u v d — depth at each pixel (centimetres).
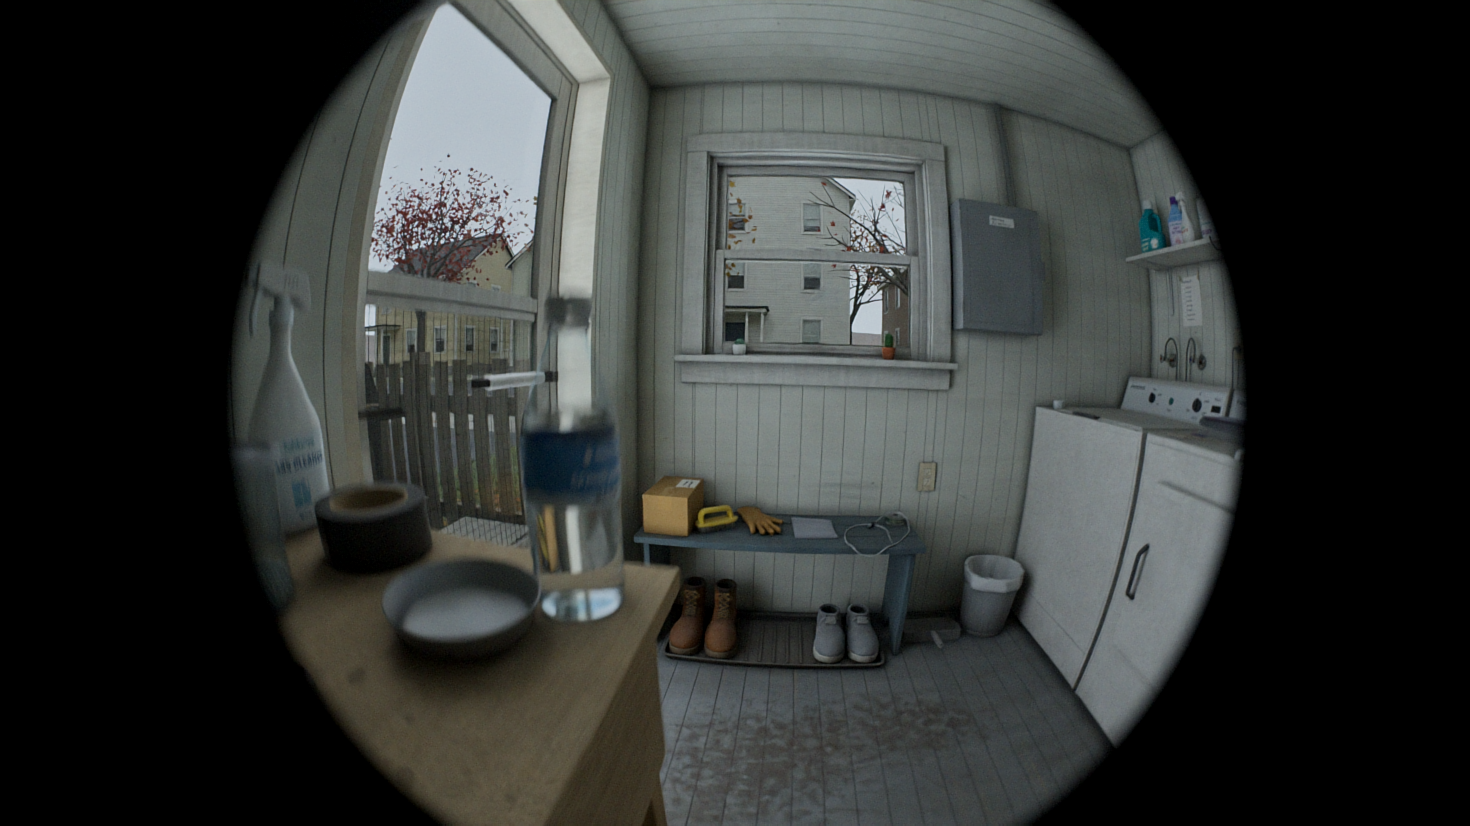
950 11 97.3
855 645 146.5
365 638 19.2
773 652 153.6
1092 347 158.1
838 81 156.5
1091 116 130.0
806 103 160.8
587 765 15.5
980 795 75.0
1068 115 137.4
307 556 26.1
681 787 89.5
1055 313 158.9
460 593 27.0
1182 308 127.1
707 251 175.0
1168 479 80.7
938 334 164.0
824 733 110.8
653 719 29.2
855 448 174.0
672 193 170.6
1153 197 133.4
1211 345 108.7
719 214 178.2
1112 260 152.1
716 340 179.8
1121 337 155.5
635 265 170.4
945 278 161.3
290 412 29.6
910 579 144.5
